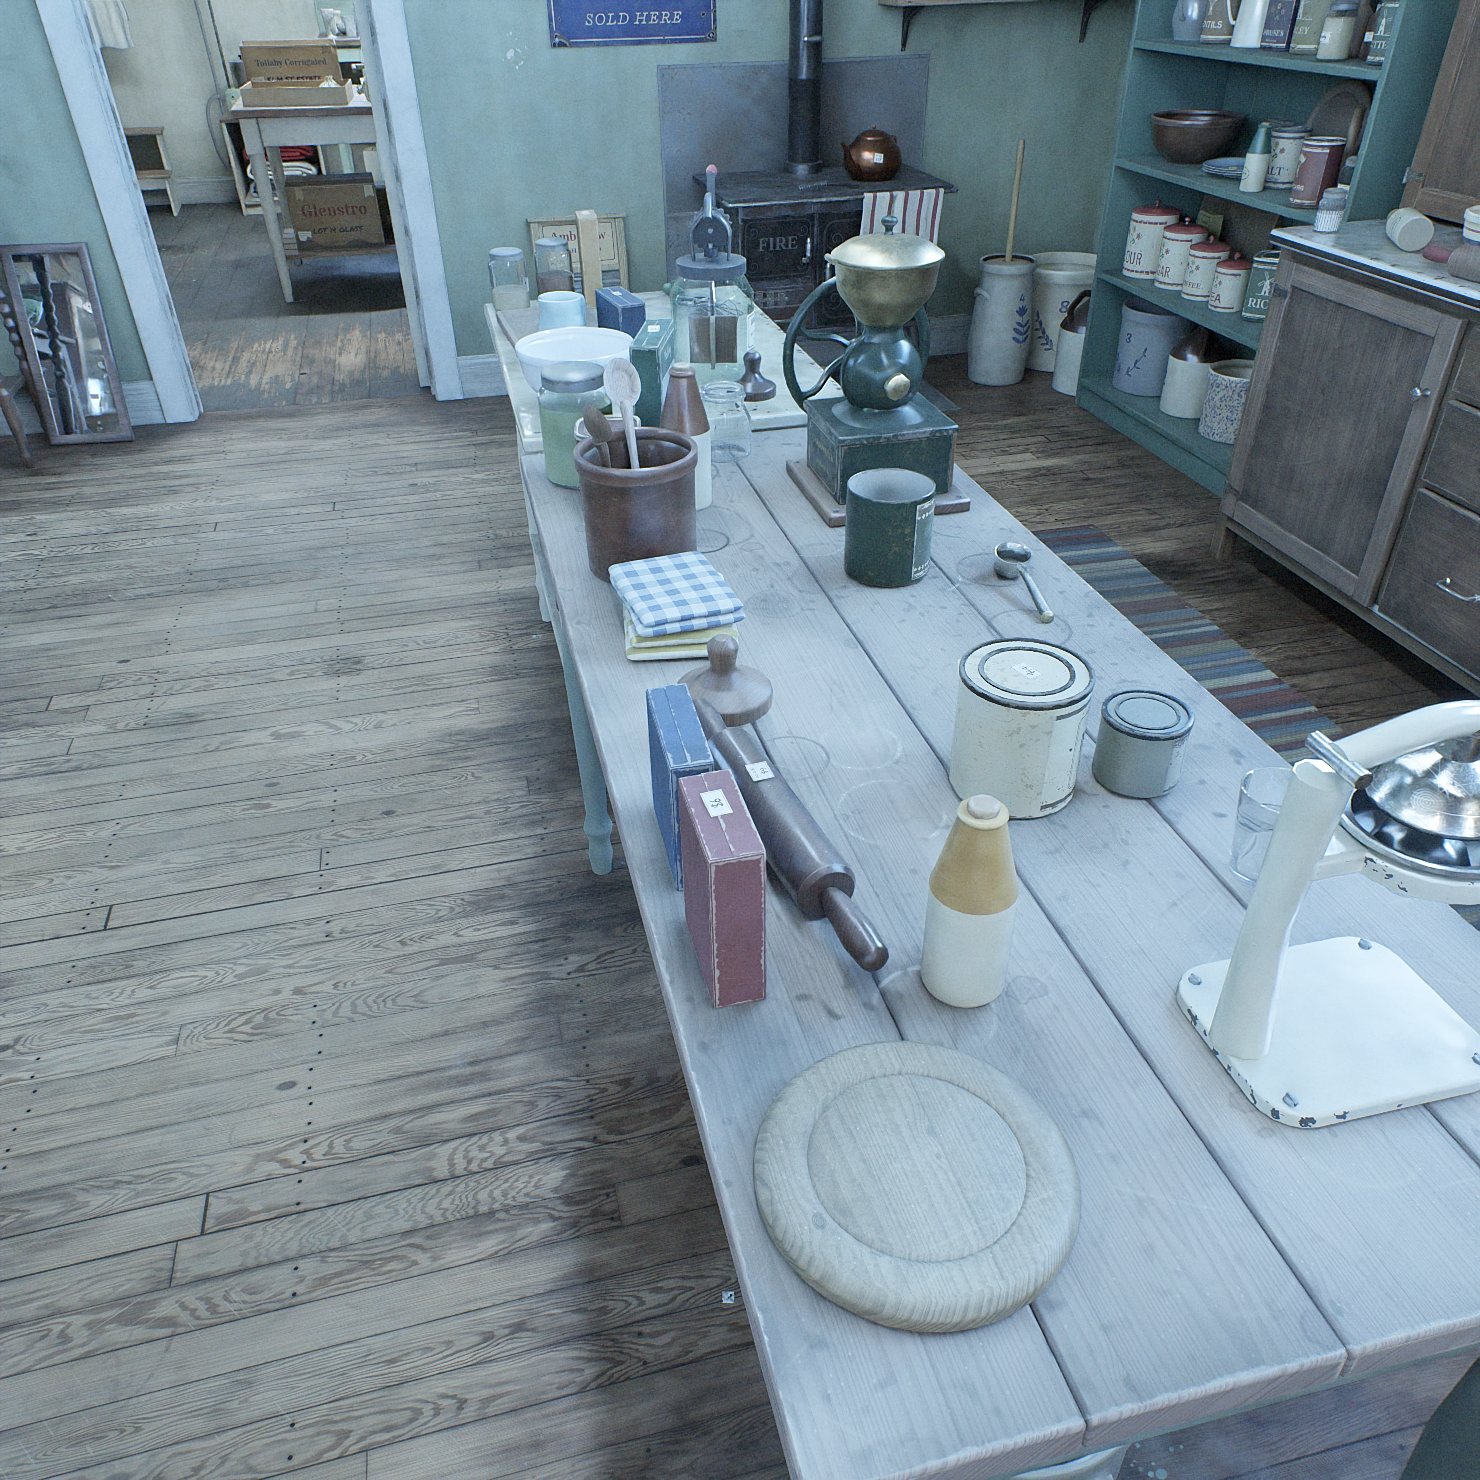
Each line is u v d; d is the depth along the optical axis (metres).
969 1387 0.640
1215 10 3.426
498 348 2.340
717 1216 1.600
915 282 1.454
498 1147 1.697
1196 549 3.293
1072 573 1.442
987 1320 0.661
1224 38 3.445
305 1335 1.477
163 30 7.227
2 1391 1.432
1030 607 1.371
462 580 3.201
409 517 3.555
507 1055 1.835
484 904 2.123
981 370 4.486
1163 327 3.921
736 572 1.458
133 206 3.904
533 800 2.377
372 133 5.379
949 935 0.827
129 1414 1.406
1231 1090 0.799
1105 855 1.002
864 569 1.413
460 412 4.338
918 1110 0.763
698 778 0.862
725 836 0.806
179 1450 1.372
